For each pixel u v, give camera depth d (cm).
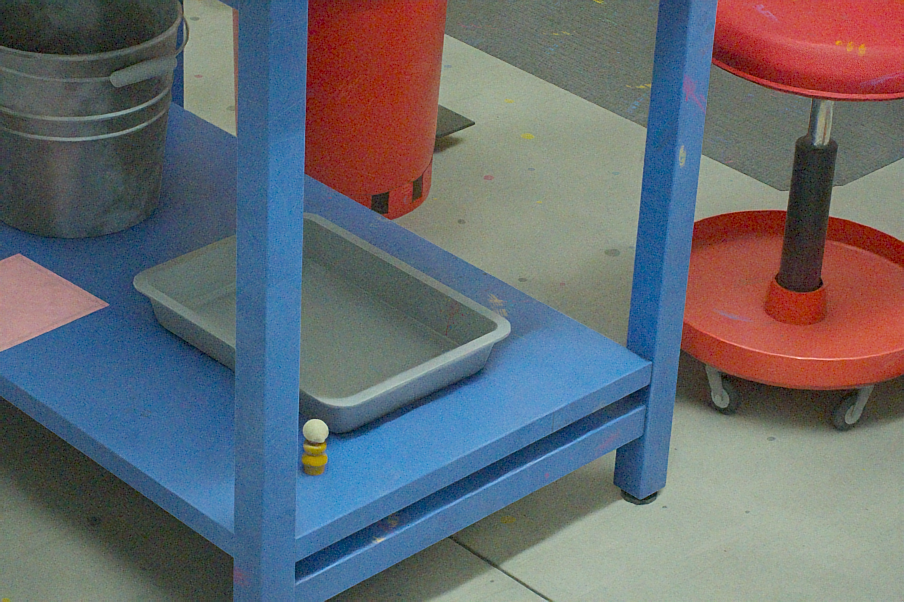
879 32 292.3
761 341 316.6
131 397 276.9
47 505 293.5
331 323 291.9
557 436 285.6
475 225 357.0
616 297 341.6
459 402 279.4
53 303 293.1
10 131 299.4
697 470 306.6
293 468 251.0
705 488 303.3
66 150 299.3
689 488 303.1
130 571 283.4
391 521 269.7
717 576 288.2
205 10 415.8
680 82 272.1
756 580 287.9
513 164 373.8
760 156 378.8
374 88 344.4
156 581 282.0
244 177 234.9
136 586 281.0
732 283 329.0
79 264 301.3
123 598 279.1
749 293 327.2
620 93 395.1
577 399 281.4
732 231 338.5
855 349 316.0
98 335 287.7
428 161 360.1
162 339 287.6
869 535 296.7
